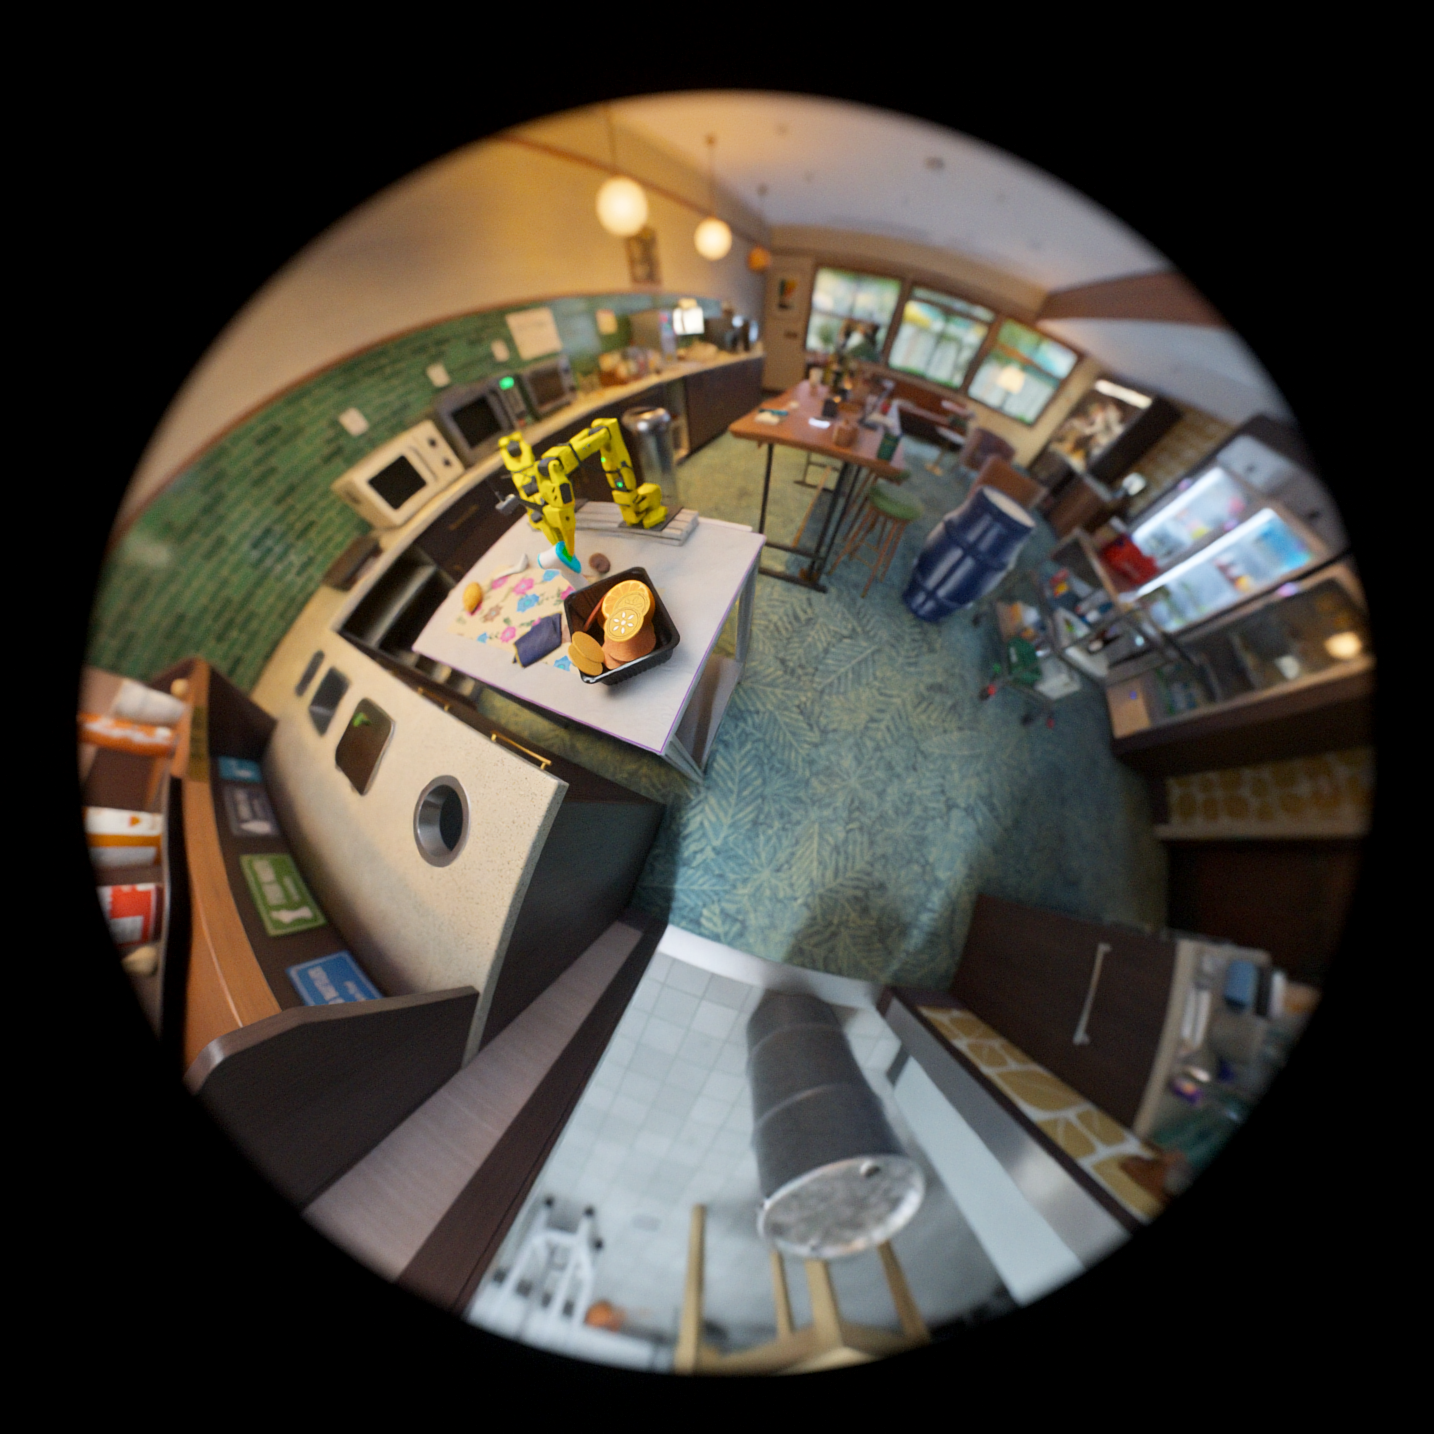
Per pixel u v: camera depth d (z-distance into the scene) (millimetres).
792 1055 613
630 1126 681
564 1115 205
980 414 2446
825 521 1238
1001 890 1060
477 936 276
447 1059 176
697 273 1067
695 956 1007
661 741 440
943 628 1577
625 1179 540
